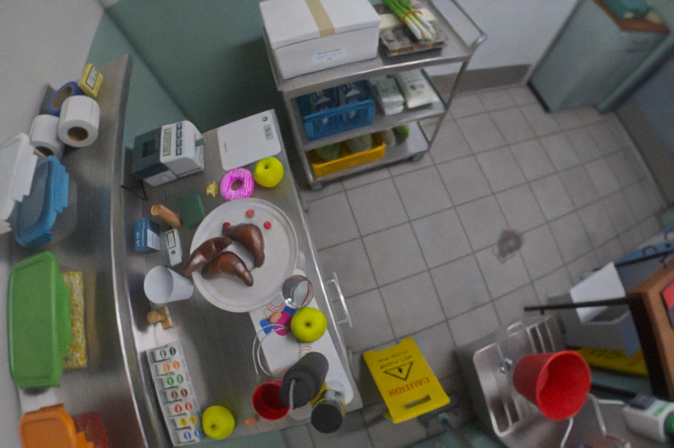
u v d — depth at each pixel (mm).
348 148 1613
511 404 1205
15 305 267
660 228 1589
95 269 356
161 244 749
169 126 744
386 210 1667
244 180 764
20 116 384
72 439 218
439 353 1423
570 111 1901
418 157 1699
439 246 1598
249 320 687
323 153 1496
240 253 721
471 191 1695
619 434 630
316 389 447
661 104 1447
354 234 1628
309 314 624
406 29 929
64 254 363
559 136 1824
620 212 1635
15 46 361
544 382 1045
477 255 1577
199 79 1215
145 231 699
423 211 1661
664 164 1574
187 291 674
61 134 371
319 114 1081
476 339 1437
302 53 828
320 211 1673
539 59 1699
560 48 1509
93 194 394
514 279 1528
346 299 1523
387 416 1083
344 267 1574
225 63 1191
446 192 1695
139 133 894
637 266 1216
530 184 1706
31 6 392
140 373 560
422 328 1467
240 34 1075
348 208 1675
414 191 1700
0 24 316
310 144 1209
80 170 411
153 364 596
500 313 1473
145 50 950
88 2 617
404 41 893
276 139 820
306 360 520
